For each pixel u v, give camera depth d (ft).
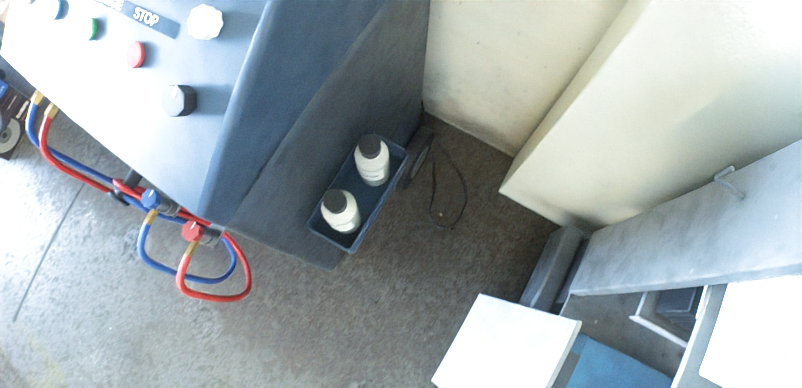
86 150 4.312
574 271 3.107
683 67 1.486
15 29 1.347
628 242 2.336
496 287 3.825
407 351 3.662
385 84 2.194
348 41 1.480
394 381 3.579
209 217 1.201
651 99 1.783
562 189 3.247
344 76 1.625
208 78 1.068
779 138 1.397
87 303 3.762
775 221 1.101
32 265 3.875
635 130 2.064
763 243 1.124
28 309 3.711
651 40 1.481
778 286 1.105
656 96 1.743
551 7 2.171
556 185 3.246
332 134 1.844
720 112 1.544
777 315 1.046
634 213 2.882
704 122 1.666
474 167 4.180
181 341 3.673
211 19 0.966
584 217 3.482
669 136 1.922
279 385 3.564
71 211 4.080
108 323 3.704
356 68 1.696
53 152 1.870
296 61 1.214
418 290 3.829
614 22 1.953
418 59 2.559
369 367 3.620
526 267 3.875
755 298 1.206
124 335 3.672
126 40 1.136
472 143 4.258
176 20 1.065
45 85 1.317
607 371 2.370
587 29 2.159
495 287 3.825
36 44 1.303
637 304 2.896
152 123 1.158
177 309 3.769
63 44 1.242
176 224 4.032
